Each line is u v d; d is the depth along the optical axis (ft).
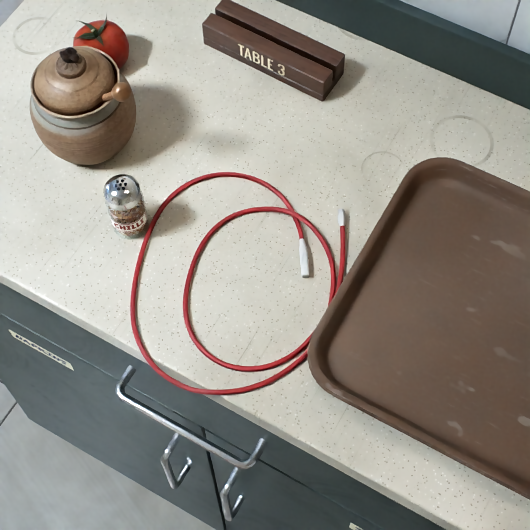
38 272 3.504
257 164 3.714
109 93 3.390
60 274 3.499
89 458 6.297
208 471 4.547
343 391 3.189
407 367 3.288
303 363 3.329
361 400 3.175
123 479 6.231
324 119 3.810
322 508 3.966
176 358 3.342
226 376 3.310
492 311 3.383
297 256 3.525
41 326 3.973
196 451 4.338
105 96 3.417
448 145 3.747
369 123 3.799
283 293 3.455
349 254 3.527
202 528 6.081
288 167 3.706
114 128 3.527
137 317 3.416
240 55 3.910
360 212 3.610
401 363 3.295
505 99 3.848
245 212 3.597
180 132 3.787
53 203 3.640
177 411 3.928
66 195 3.656
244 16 3.899
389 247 3.504
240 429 3.643
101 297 3.454
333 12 3.963
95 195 3.655
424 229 3.539
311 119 3.811
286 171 3.698
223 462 4.233
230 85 3.893
